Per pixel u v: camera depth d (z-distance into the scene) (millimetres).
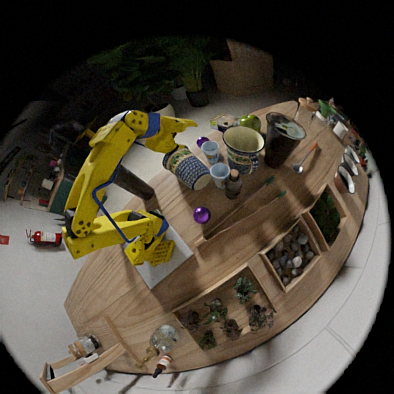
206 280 304
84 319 500
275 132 138
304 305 205
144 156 1587
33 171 755
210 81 1341
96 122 3024
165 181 361
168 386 234
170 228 328
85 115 3370
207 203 315
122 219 206
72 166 1203
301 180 226
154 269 336
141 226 189
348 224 149
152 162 1521
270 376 111
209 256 306
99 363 224
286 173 243
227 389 142
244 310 261
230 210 296
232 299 274
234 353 255
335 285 156
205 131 1300
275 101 867
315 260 186
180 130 156
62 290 824
